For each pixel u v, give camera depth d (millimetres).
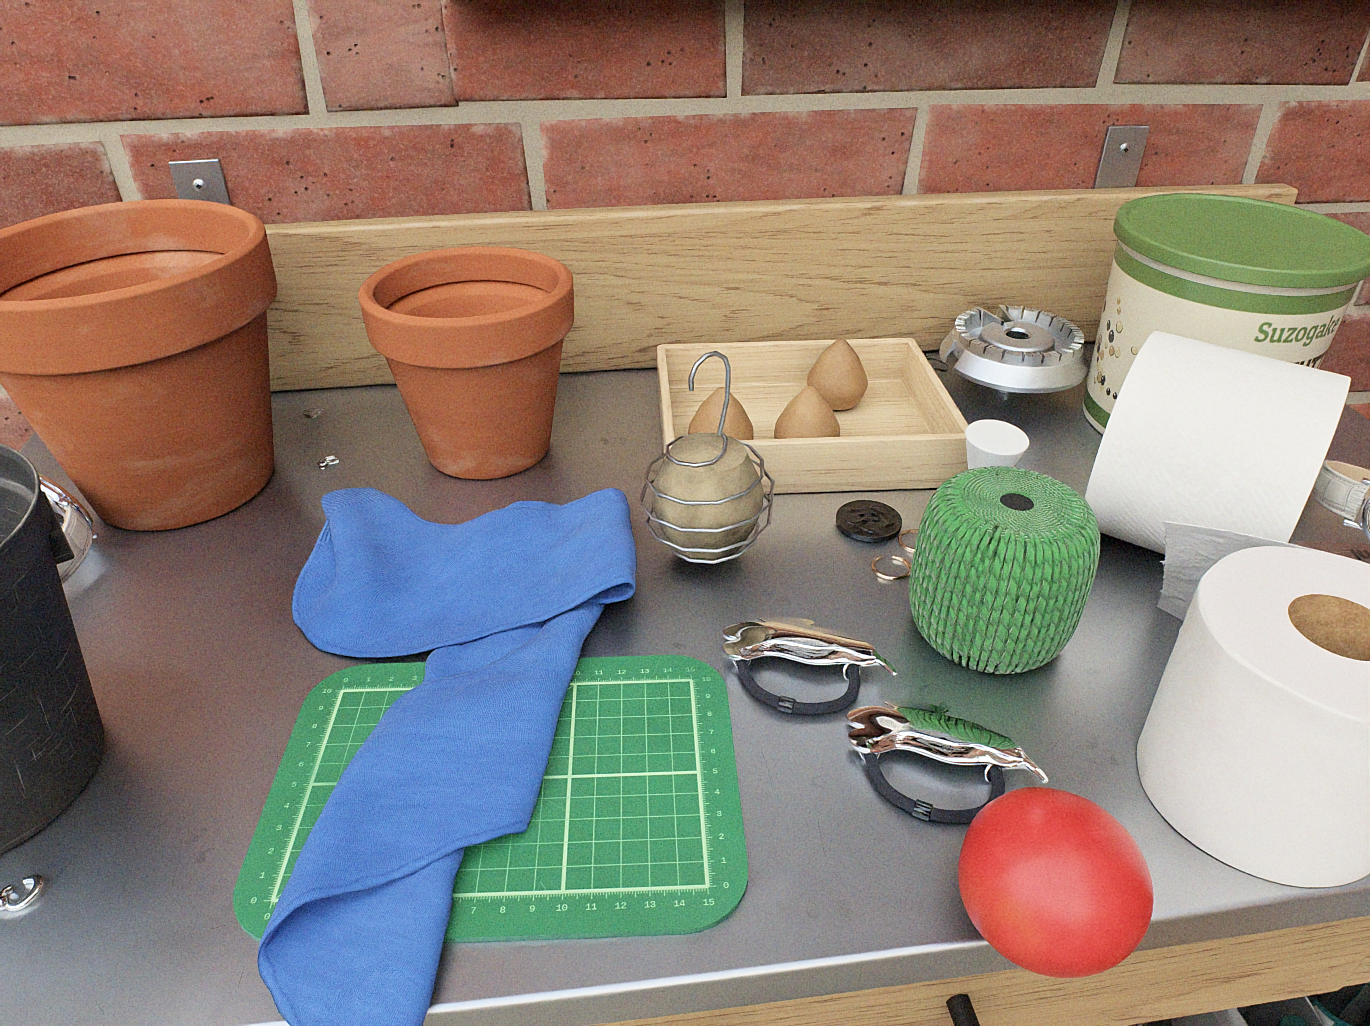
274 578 467
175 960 303
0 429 643
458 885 323
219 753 375
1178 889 322
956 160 619
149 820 349
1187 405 422
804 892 324
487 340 471
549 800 353
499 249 549
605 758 369
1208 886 323
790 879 328
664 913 314
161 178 563
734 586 460
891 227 617
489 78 554
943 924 313
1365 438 574
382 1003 283
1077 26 578
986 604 382
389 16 529
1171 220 534
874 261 629
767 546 487
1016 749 361
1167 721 341
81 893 323
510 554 467
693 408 598
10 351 410
